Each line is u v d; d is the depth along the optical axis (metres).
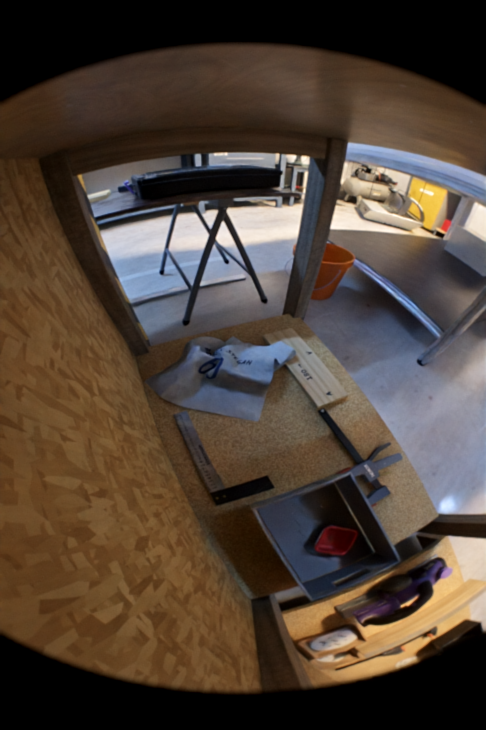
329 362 0.720
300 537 0.421
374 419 0.608
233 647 0.087
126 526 0.184
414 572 0.290
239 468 0.540
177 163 1.710
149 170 1.695
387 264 0.984
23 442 0.123
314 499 0.479
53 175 0.196
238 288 1.171
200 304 1.099
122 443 0.318
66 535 0.102
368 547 0.386
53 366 0.213
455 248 1.179
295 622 0.251
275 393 0.659
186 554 0.262
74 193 0.250
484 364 0.912
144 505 0.261
